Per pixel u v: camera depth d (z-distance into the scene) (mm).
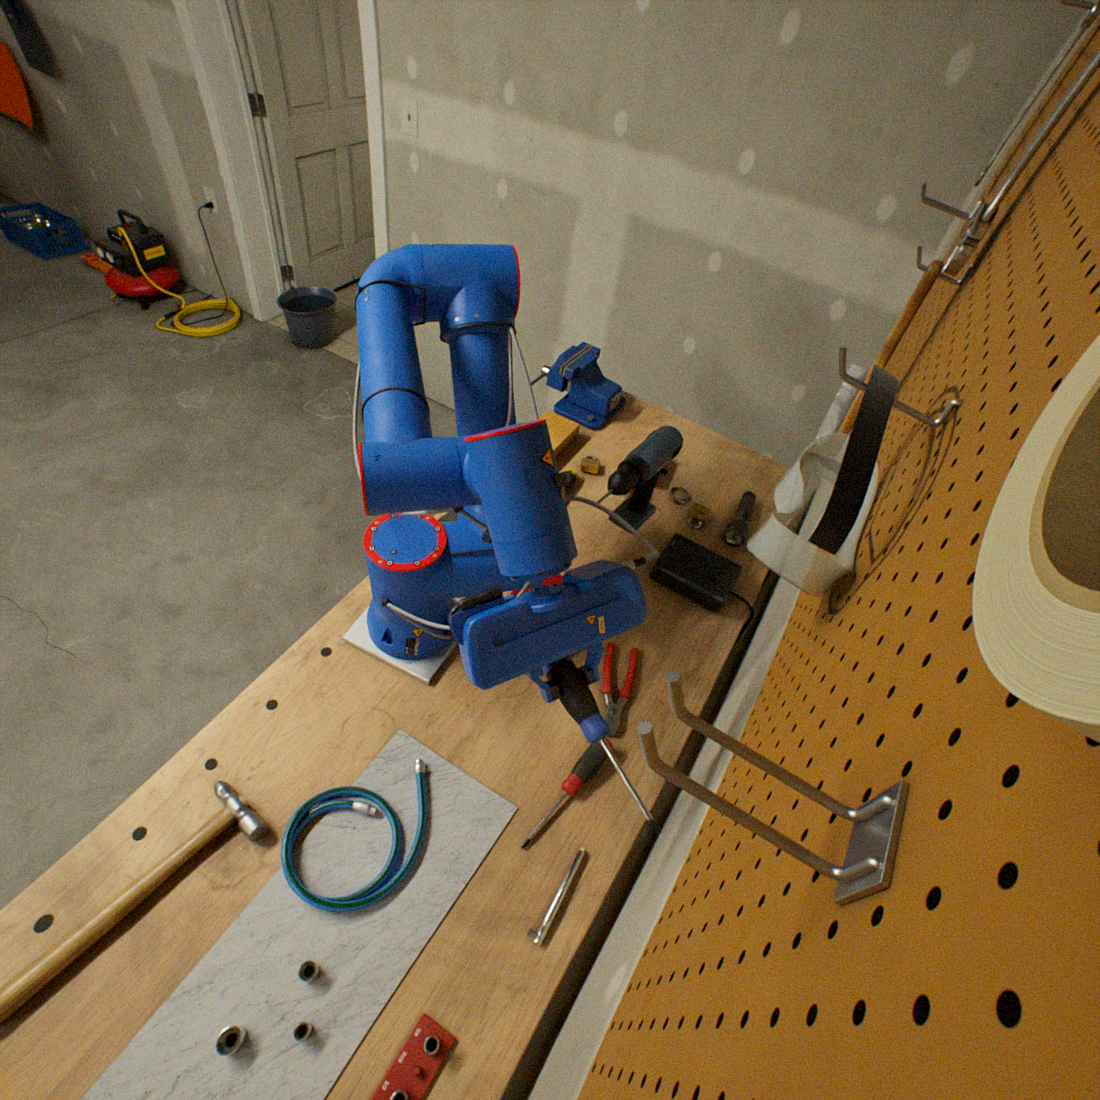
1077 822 108
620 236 1921
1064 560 92
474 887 763
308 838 768
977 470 268
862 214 1527
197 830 737
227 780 803
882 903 156
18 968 638
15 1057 597
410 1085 612
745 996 206
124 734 1641
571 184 1888
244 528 2212
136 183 3028
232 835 757
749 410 2081
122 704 1697
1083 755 115
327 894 727
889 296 1618
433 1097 613
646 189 1780
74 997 627
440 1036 644
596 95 1673
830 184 1521
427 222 2263
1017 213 489
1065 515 100
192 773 801
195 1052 609
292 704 894
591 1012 579
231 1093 593
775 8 1354
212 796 785
